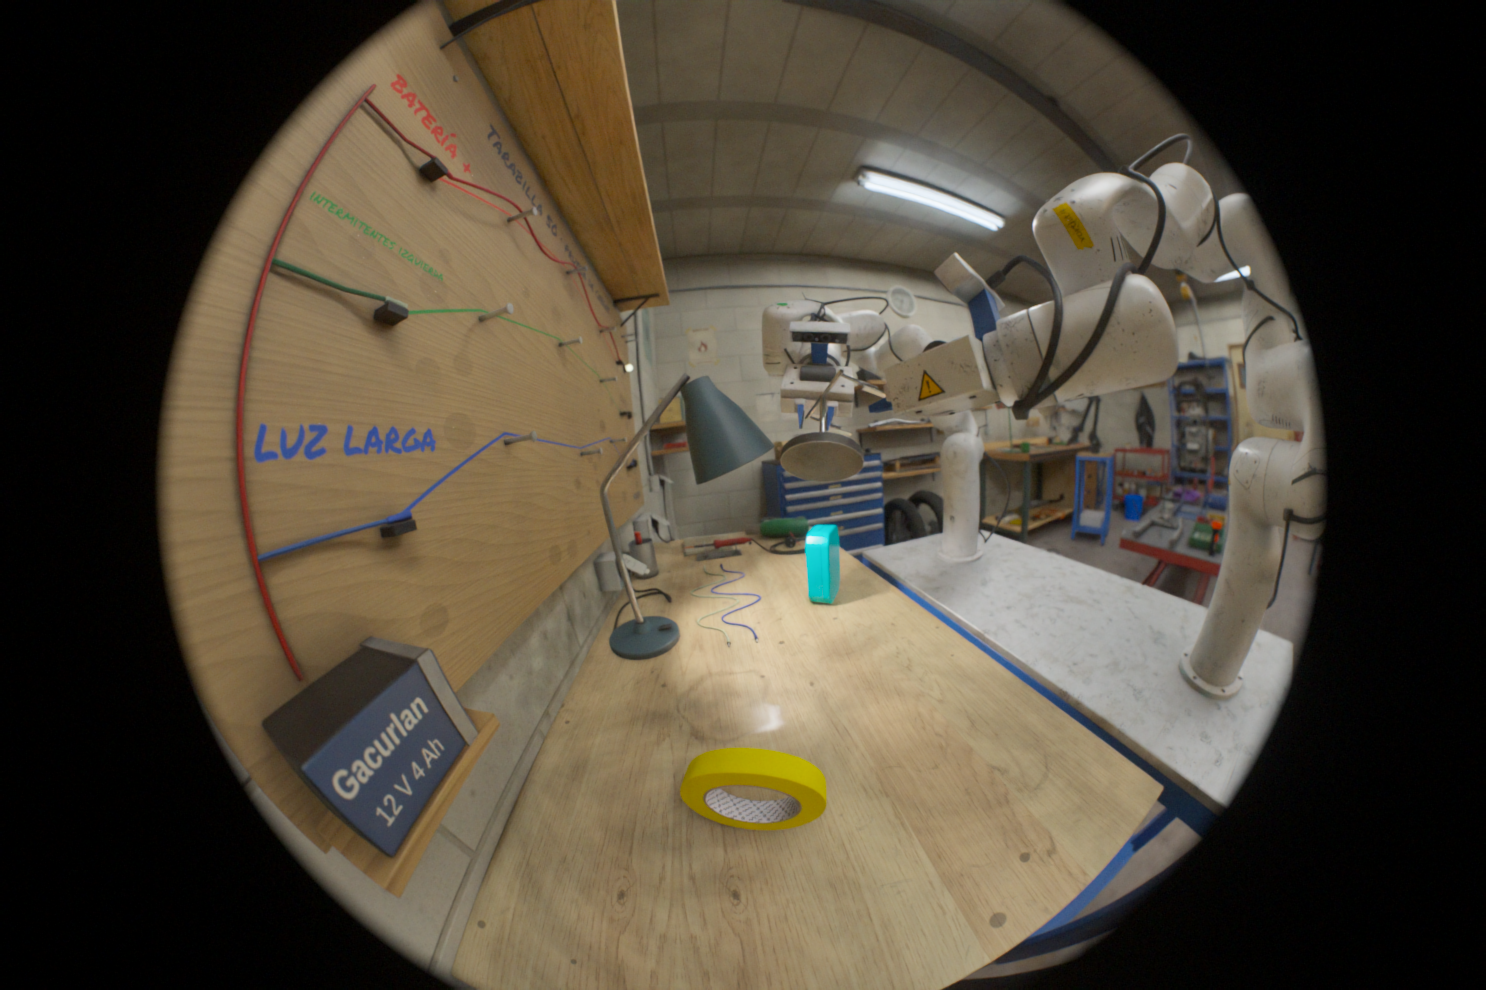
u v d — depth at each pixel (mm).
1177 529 562
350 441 107
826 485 1853
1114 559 1371
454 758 89
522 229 307
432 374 193
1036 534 2307
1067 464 2257
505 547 301
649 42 335
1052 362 133
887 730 276
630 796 215
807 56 440
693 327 2131
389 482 145
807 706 346
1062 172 601
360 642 90
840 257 2175
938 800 164
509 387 333
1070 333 114
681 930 72
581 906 77
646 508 1291
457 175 142
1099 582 361
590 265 698
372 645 93
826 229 1779
